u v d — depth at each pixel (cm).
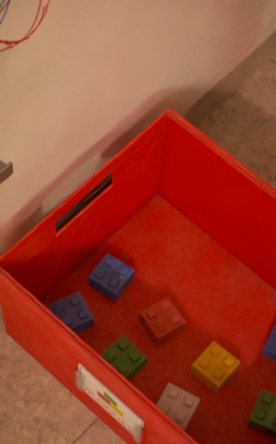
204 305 138.1
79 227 130.8
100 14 108.0
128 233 142.8
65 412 130.9
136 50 120.2
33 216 127.8
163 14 119.6
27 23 98.0
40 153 118.1
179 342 135.5
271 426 127.9
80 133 122.9
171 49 127.8
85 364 118.5
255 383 133.2
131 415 118.4
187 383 132.8
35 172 120.2
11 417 130.3
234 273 140.5
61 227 136.6
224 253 141.9
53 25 102.0
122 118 129.7
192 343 135.5
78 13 104.3
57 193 129.0
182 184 138.3
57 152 121.4
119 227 142.4
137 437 122.4
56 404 131.4
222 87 149.9
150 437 119.4
